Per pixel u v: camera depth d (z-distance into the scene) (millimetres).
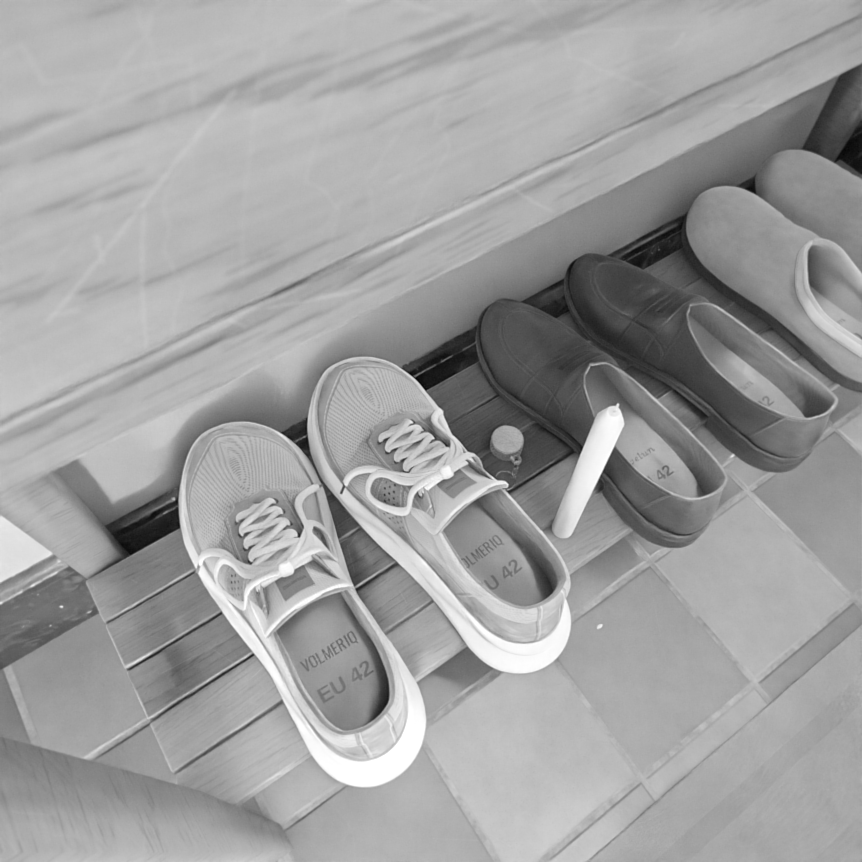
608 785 669
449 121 83
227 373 97
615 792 666
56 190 62
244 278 83
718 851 640
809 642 739
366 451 580
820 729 693
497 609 488
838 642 739
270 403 673
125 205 67
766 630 744
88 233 67
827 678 717
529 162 98
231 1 59
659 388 692
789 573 776
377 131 78
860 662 726
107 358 80
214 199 72
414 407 606
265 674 551
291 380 665
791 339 714
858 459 849
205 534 554
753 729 692
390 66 73
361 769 482
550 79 88
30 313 70
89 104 58
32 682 706
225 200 73
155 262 74
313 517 553
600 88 95
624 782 670
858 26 127
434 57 75
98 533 558
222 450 576
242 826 471
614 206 773
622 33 89
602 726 695
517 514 529
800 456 625
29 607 660
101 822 249
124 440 591
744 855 638
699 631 743
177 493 682
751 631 744
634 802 662
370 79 73
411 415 594
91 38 55
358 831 646
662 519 575
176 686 545
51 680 707
